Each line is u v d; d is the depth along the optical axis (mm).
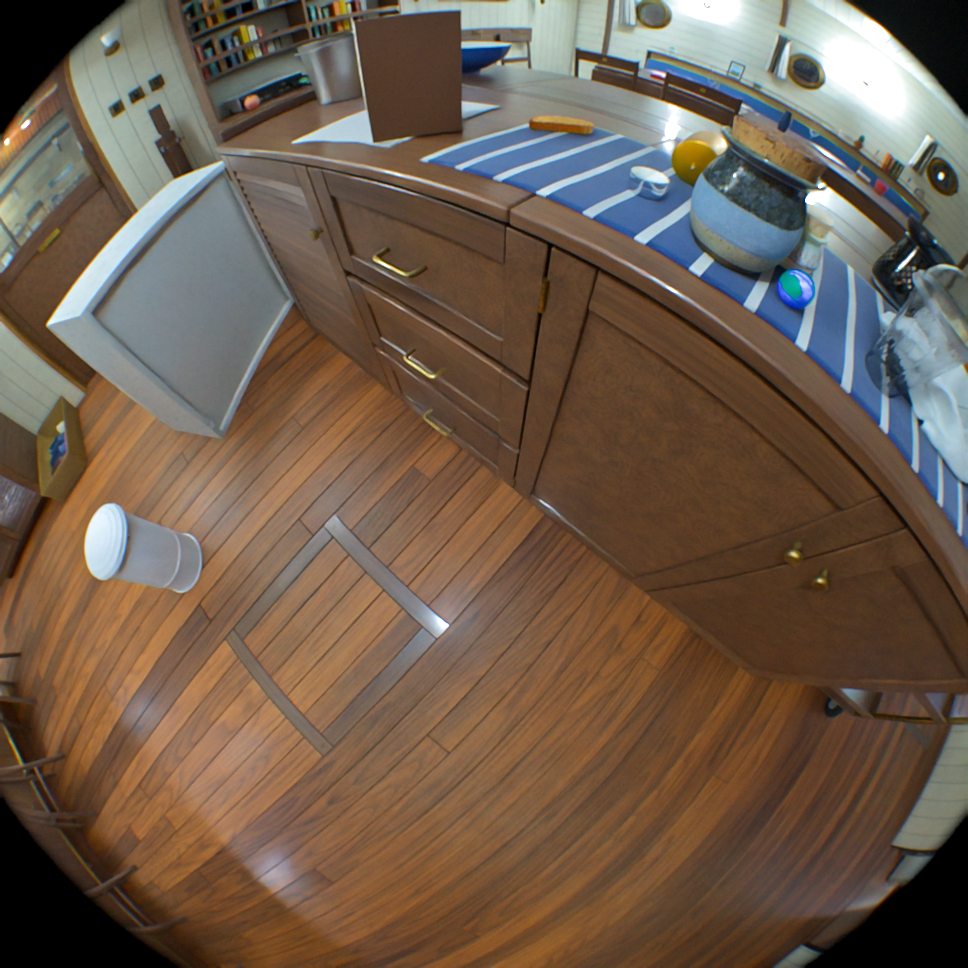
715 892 532
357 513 1098
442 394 875
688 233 300
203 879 494
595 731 847
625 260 278
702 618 778
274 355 1350
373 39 242
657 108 556
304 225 642
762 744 774
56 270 830
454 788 784
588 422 538
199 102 870
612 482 622
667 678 897
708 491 444
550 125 399
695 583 660
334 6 800
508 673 921
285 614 972
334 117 509
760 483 358
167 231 699
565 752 825
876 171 1193
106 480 1136
